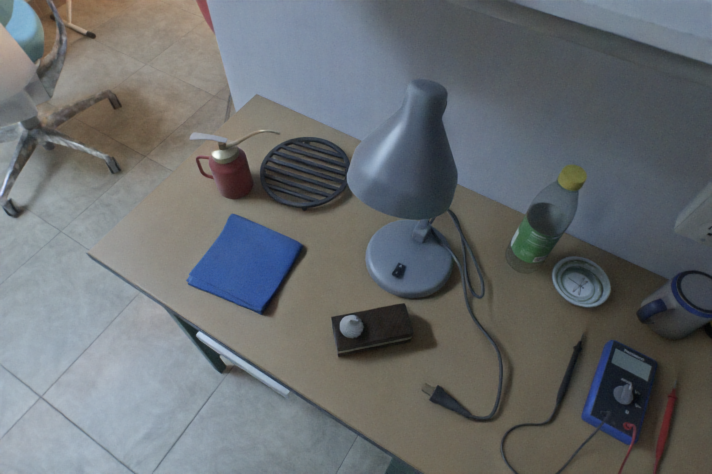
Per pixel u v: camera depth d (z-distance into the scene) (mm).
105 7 2647
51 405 1462
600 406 672
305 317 775
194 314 776
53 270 1723
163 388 1492
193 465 1371
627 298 796
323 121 1025
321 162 959
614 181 735
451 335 759
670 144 643
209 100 2228
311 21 831
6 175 1797
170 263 829
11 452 1388
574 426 683
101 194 1917
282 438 1414
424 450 665
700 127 605
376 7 737
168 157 2029
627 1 365
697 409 697
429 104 452
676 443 671
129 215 885
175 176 937
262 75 1020
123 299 1661
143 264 827
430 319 774
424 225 797
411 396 706
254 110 1042
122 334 1590
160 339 1582
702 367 731
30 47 1567
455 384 716
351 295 797
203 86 2282
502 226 875
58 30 1713
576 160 745
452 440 672
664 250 782
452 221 881
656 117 626
